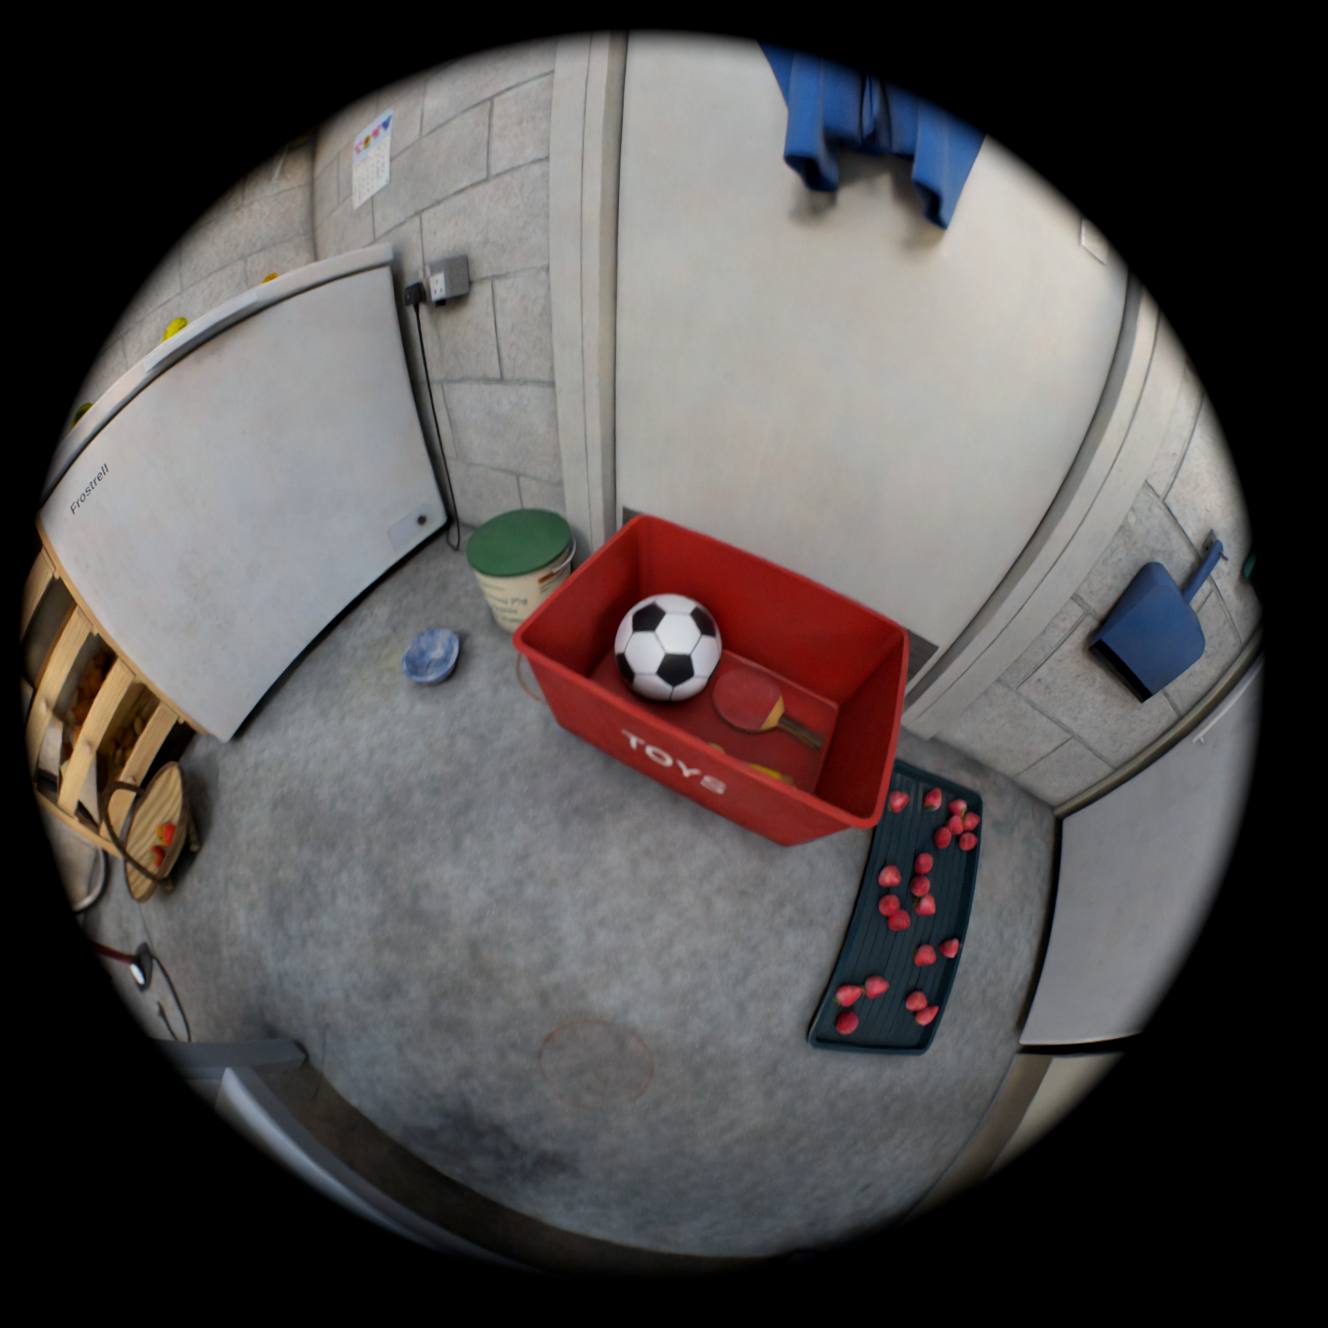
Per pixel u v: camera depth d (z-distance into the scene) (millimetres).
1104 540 234
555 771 640
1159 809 186
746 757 662
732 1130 265
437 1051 326
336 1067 240
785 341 387
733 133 145
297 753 604
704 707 720
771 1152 221
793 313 349
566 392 569
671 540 682
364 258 338
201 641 435
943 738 667
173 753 517
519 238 361
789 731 681
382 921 449
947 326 246
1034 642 414
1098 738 384
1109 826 320
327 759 607
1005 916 428
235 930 335
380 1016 341
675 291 394
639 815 602
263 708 654
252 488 442
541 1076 329
